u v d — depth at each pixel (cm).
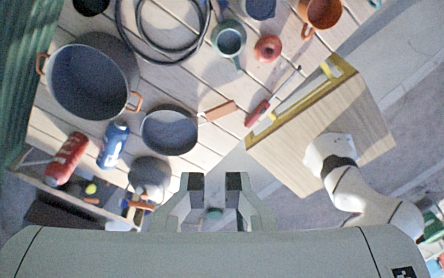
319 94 69.4
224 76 61.1
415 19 115.0
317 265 9.2
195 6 49.1
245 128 72.2
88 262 8.7
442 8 109.4
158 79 60.8
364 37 122.2
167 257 9.2
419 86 142.2
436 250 255.3
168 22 52.1
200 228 222.3
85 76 58.6
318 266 9.1
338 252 9.6
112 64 57.1
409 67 133.6
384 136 77.5
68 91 55.1
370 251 9.6
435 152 183.2
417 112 155.7
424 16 113.5
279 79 62.3
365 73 136.0
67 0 47.1
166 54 56.8
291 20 52.8
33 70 104.4
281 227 242.8
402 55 128.7
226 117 69.3
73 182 141.0
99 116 56.5
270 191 203.0
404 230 46.1
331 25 47.3
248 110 68.0
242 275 8.8
